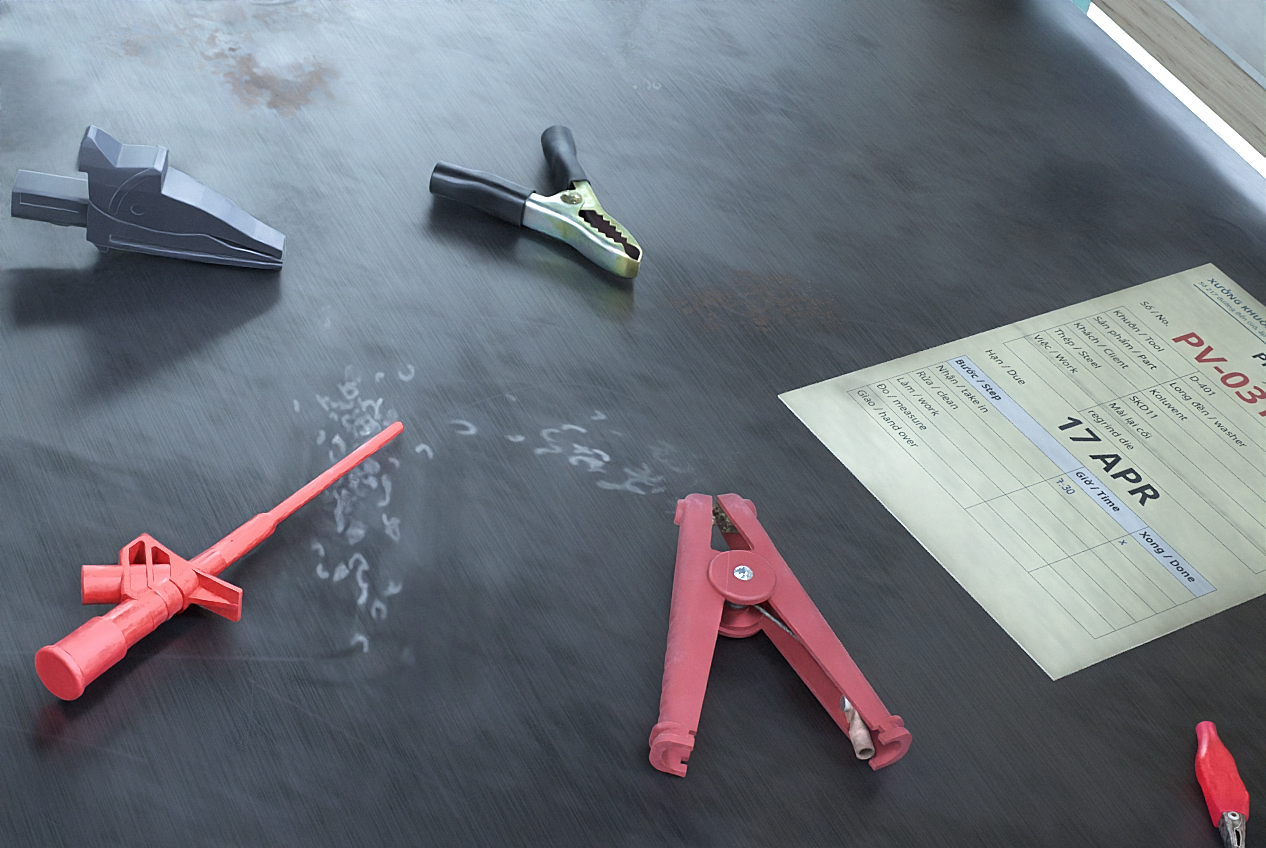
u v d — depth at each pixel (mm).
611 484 753
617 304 828
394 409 765
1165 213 929
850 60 986
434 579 707
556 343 806
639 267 836
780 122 939
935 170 928
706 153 913
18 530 697
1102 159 954
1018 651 720
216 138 871
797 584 706
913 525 758
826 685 691
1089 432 810
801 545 743
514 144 898
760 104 948
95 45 908
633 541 733
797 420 792
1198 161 964
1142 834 669
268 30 935
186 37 922
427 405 770
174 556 678
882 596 731
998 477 783
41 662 642
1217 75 949
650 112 930
